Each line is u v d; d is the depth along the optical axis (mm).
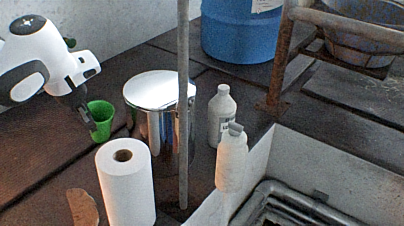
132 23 1677
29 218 894
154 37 1812
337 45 1156
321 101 1407
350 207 1291
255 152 1241
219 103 1059
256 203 1337
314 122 1289
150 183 813
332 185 1293
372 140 1212
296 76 1530
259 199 1354
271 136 1340
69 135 1151
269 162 1432
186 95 718
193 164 1089
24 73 607
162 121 910
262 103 1368
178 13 613
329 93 1426
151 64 1571
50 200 948
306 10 1087
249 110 1337
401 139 1222
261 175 1441
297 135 1279
